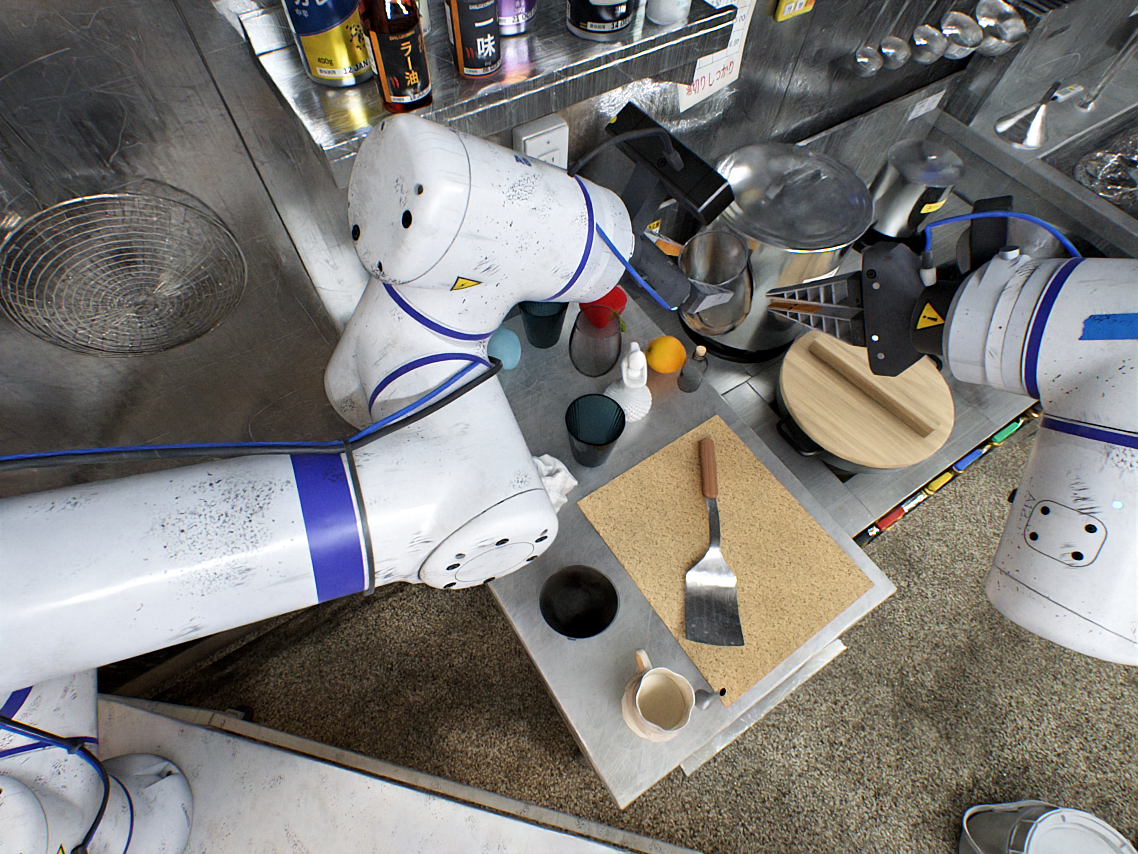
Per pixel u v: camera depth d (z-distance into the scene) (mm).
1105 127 1442
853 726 1474
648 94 907
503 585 837
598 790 1394
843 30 1049
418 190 325
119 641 292
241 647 1536
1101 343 358
